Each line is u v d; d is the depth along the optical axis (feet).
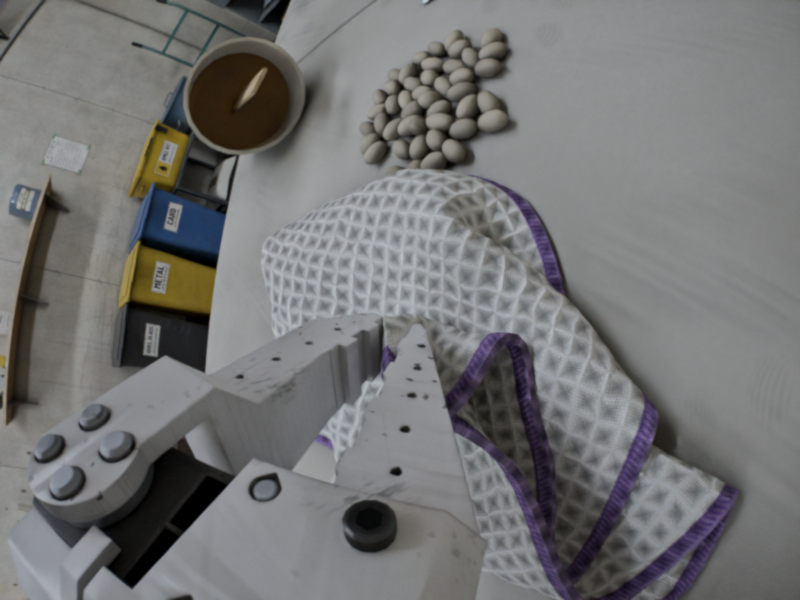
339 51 0.794
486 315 0.352
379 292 0.437
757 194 0.215
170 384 0.182
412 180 0.417
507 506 0.283
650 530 0.221
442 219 0.362
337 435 0.466
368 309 0.447
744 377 0.212
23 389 4.749
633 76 0.311
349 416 0.453
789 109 0.182
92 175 6.131
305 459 0.588
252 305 0.809
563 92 0.376
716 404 0.227
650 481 0.230
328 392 0.296
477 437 0.283
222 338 0.906
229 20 7.226
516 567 0.261
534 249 0.373
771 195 0.205
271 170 0.887
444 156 0.470
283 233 0.516
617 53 0.325
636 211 0.306
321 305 0.466
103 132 6.265
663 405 0.262
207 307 6.740
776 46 0.180
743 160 0.225
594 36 0.347
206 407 0.178
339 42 0.809
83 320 5.913
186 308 6.455
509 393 0.323
